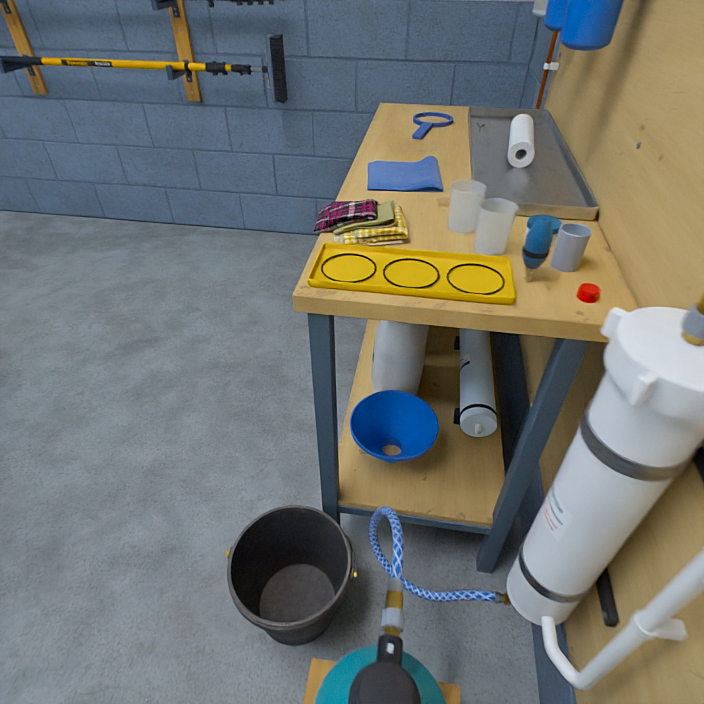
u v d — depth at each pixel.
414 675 0.700
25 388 1.853
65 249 2.673
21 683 1.122
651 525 0.665
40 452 1.624
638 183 0.824
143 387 1.858
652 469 0.528
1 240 2.751
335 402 0.996
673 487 0.622
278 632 1.006
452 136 1.410
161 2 2.014
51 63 2.255
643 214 0.793
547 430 0.913
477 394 1.340
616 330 0.509
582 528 0.639
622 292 0.794
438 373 1.572
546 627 0.800
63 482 1.535
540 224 0.746
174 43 2.260
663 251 0.714
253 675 1.135
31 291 2.357
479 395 1.336
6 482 1.535
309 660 1.159
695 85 0.674
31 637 1.196
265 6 2.104
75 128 2.614
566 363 0.802
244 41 2.207
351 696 0.624
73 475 1.555
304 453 1.622
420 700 0.622
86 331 2.120
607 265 0.859
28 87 2.508
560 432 1.091
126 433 1.686
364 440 1.253
